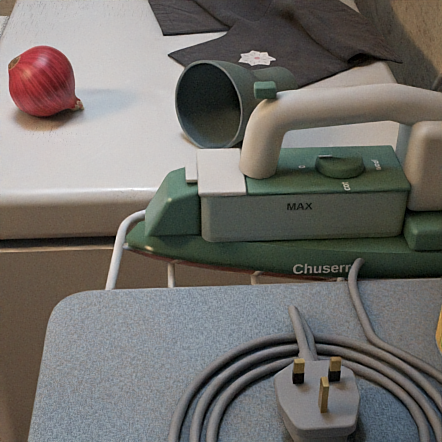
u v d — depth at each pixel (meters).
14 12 1.147
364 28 1.089
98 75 0.977
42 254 0.804
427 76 1.168
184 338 0.565
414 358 0.541
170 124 0.878
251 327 0.574
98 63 1.005
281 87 0.855
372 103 0.595
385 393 0.524
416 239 0.621
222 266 0.648
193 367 0.542
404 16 1.276
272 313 0.587
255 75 0.838
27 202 0.769
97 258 0.811
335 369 0.490
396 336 0.568
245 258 0.643
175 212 0.629
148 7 1.161
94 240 0.815
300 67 0.985
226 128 0.858
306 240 0.640
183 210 0.628
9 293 0.830
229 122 0.863
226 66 0.791
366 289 0.609
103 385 0.529
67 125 0.875
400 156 0.645
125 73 0.982
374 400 0.519
